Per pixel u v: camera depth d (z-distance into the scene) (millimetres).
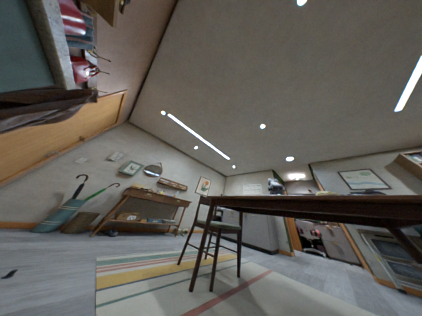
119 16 671
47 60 228
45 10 166
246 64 1140
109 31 696
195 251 1273
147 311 459
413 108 1267
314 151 2194
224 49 1064
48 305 420
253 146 2346
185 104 1677
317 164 2490
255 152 2534
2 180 1016
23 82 224
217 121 1881
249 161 2952
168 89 1506
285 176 3459
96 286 542
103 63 840
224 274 865
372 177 1810
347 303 756
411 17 772
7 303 403
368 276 1443
